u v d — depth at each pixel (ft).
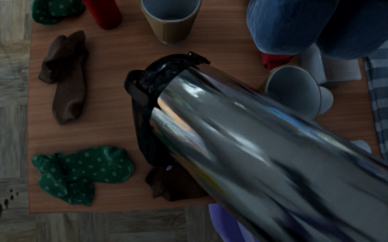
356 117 1.386
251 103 0.692
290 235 0.524
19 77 3.751
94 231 3.508
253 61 1.378
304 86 1.082
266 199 0.563
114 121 1.270
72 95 1.256
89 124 1.256
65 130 1.241
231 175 0.629
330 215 0.474
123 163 1.197
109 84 1.295
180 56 0.906
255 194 0.583
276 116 0.650
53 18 1.255
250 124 0.640
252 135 0.622
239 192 0.617
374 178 0.490
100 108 1.273
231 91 0.734
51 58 1.160
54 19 1.255
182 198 1.217
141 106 0.866
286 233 0.532
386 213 0.438
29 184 1.183
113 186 1.221
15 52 3.806
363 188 0.476
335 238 0.459
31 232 3.420
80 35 1.175
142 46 1.340
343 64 1.431
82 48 1.219
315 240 0.483
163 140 0.827
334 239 0.460
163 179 1.219
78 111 1.223
